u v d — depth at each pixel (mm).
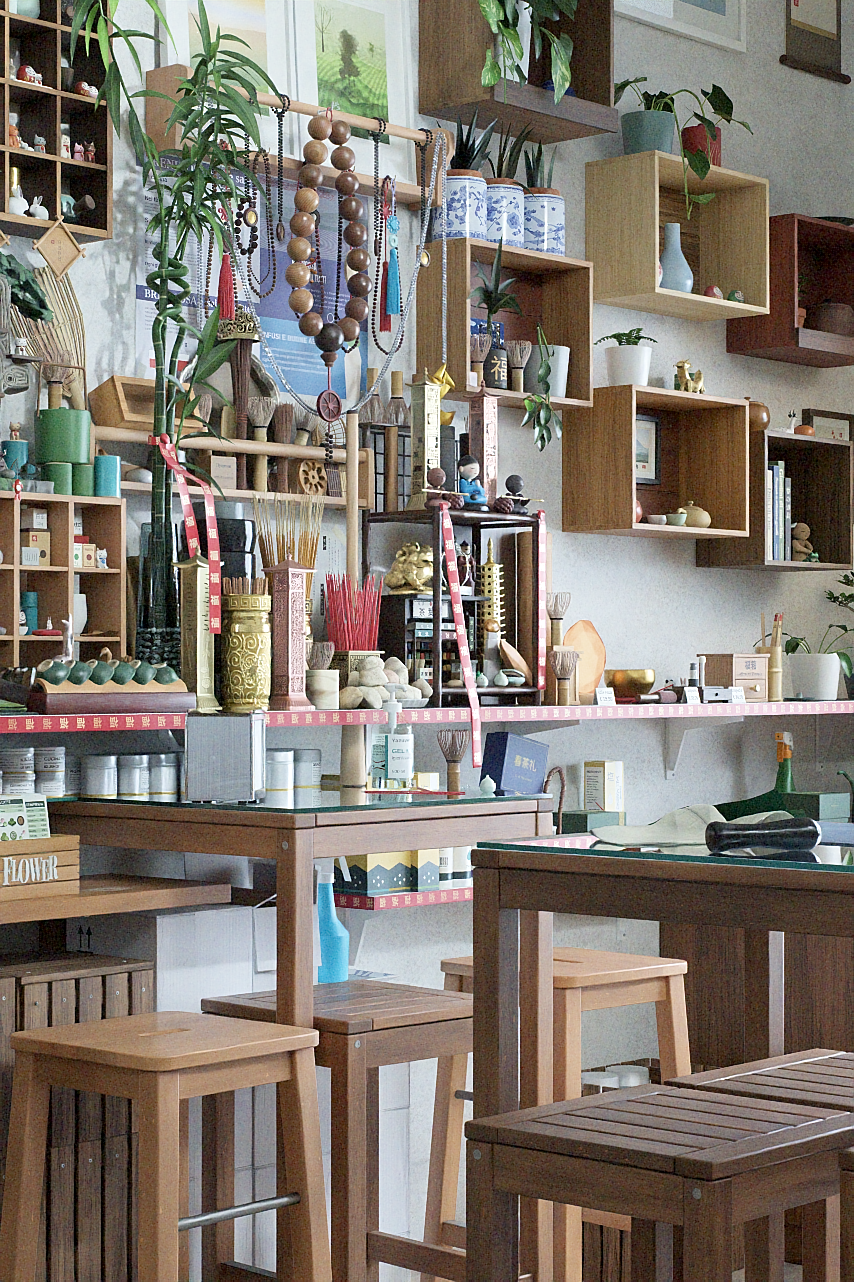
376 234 4613
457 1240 4357
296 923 3683
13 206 3979
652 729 5398
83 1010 3762
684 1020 4391
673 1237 3142
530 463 5094
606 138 5294
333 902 4324
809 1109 2942
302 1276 3531
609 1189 2725
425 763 4845
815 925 2645
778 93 5786
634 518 5045
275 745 4538
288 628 4182
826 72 5902
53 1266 3715
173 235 4360
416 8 4845
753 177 5375
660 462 5376
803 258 5844
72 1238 3743
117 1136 3811
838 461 5677
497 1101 2947
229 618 4114
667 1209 2671
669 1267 3094
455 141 4928
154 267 4326
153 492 4147
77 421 4023
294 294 4395
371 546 4735
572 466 5149
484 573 4748
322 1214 3540
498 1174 2836
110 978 3803
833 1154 2810
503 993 2955
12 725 3710
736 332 5598
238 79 4242
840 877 2618
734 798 5627
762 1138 2758
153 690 3942
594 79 5027
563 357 4977
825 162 5933
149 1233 3309
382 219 4641
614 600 5301
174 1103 3338
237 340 4175
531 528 5094
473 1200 2856
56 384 4068
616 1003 4289
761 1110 2936
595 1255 4961
